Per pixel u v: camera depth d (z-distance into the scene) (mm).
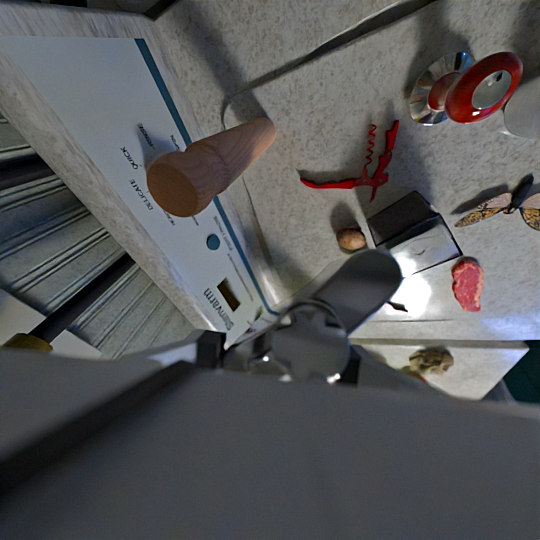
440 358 510
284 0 200
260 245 413
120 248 353
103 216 222
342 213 326
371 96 229
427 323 465
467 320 435
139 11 266
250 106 257
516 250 311
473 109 156
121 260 292
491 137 232
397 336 519
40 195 263
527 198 264
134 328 362
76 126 183
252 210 373
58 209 279
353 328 80
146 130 228
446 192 277
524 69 195
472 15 181
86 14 179
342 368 64
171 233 267
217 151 126
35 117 166
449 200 283
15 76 154
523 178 251
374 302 79
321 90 234
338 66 219
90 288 250
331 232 353
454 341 512
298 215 344
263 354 89
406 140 249
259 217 361
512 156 239
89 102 187
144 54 216
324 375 65
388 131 245
